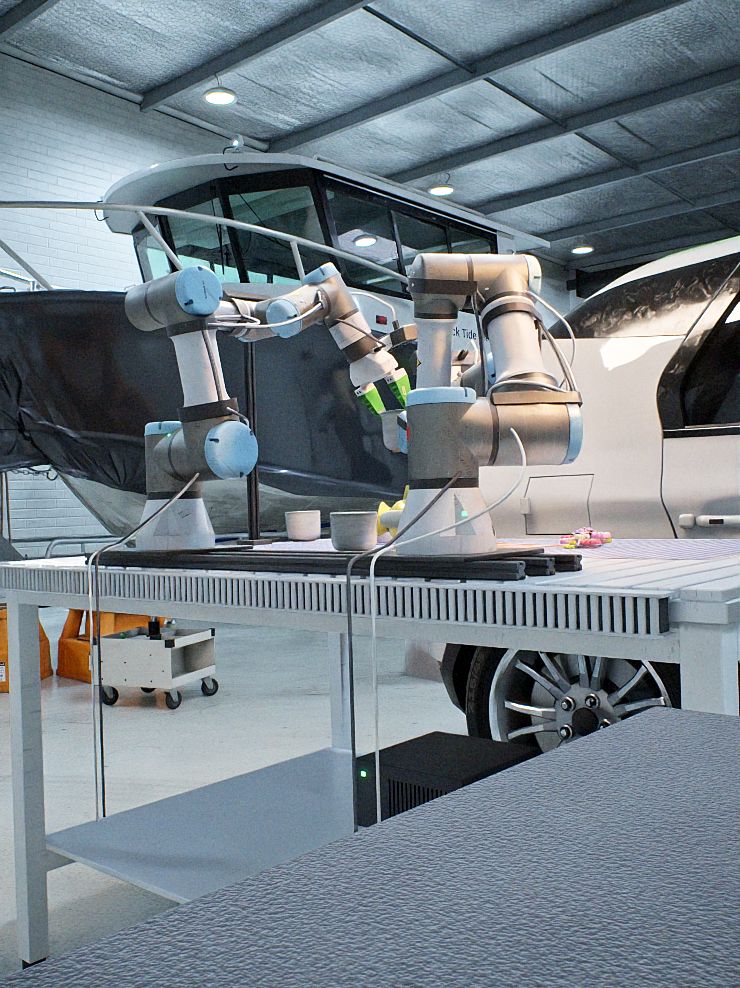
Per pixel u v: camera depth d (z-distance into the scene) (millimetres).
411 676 4640
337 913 226
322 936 214
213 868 1640
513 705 2346
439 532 1117
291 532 2276
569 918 220
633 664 2197
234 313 1609
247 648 5705
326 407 6219
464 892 236
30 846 1763
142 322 1508
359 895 236
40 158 8954
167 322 1448
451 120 10389
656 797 305
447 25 8381
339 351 6161
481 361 1328
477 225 7725
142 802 2775
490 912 224
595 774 333
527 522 2280
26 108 8858
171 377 5687
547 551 1590
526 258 1323
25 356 5421
